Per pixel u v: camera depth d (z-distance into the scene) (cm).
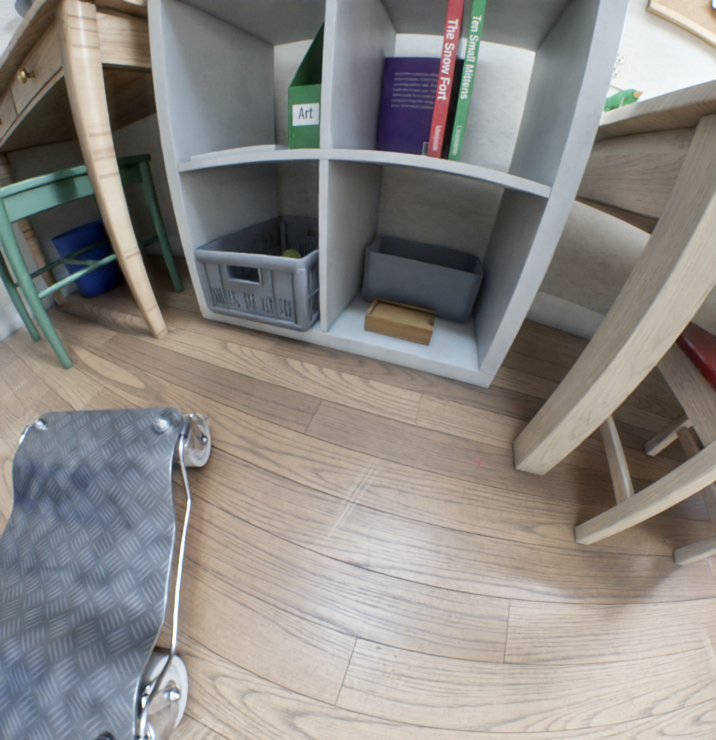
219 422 42.1
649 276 17.4
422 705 16.4
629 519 22.0
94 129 23.6
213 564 26.0
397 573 27.9
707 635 13.5
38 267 57.4
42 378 43.1
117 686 8.3
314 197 75.3
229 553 27.5
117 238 38.2
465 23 27.3
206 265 51.0
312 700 16.4
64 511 19.1
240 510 31.9
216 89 36.0
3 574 11.4
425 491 36.5
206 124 39.0
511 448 42.7
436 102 26.4
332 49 21.7
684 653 13.3
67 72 14.9
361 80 31.9
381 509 34.2
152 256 107.5
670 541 26.9
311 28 34.0
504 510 34.3
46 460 20.1
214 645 19.1
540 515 33.4
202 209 49.2
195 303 71.5
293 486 35.6
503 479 38.2
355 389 50.6
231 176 53.0
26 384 40.7
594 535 26.7
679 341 20.9
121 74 24.1
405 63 34.9
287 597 24.7
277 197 77.8
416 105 40.6
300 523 31.8
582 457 41.3
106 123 24.9
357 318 62.5
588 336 75.6
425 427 45.2
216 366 52.1
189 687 15.0
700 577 20.6
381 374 54.3
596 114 18.2
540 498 35.6
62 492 19.7
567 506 34.2
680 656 13.2
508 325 43.0
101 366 48.7
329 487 36.0
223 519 30.6
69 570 15.2
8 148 28.7
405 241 71.8
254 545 28.8
